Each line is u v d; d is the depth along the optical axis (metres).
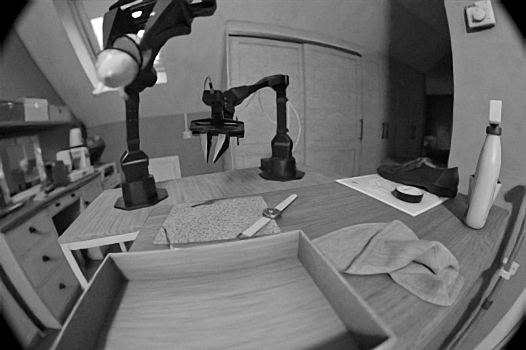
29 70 0.745
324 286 0.169
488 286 0.307
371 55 1.683
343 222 0.322
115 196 0.641
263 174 0.864
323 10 1.228
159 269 0.187
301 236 0.218
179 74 1.596
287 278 0.199
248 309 0.159
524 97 0.199
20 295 0.449
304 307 0.158
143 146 2.065
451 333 0.389
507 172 0.282
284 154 0.826
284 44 1.444
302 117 1.680
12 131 0.681
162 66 1.660
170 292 0.173
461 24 0.299
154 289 0.174
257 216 0.354
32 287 0.486
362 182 0.536
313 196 0.452
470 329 0.298
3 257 0.392
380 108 1.890
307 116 1.657
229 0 1.056
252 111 1.538
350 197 0.433
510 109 0.247
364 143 1.934
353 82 1.720
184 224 0.325
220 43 1.405
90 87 1.320
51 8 0.543
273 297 0.173
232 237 0.290
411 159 1.822
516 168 0.254
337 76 1.649
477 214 0.221
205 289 0.182
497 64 0.245
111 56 0.106
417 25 1.307
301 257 0.222
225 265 0.209
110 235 0.393
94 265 1.209
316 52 1.522
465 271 0.152
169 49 1.316
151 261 0.182
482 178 0.210
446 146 4.402
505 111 0.263
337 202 0.410
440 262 0.149
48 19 0.593
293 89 1.591
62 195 0.918
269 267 0.219
